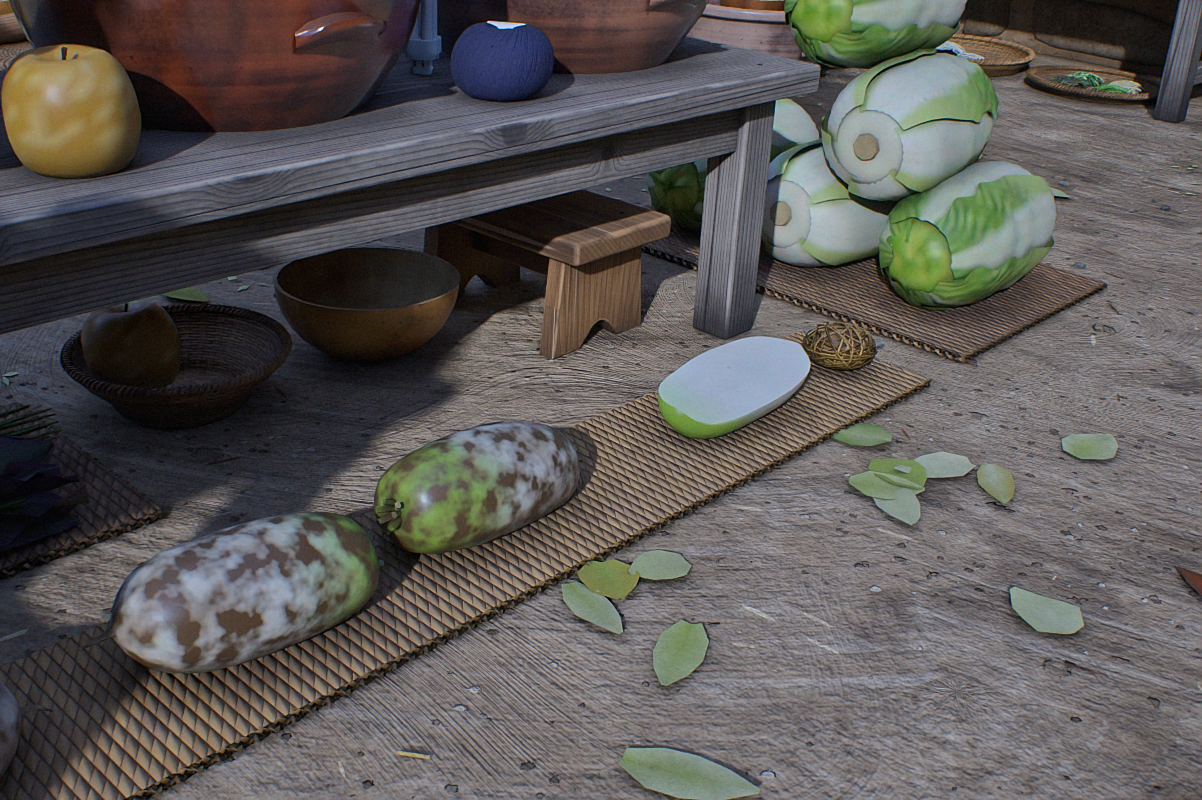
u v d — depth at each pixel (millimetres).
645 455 1294
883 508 1233
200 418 1304
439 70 1360
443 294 1440
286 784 865
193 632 892
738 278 1571
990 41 3465
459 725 928
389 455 1287
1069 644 1055
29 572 1071
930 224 1640
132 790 837
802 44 1685
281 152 1044
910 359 1575
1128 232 2099
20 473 1098
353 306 1564
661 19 1356
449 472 1062
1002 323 1673
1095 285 1826
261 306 1620
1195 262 1977
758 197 1545
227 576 909
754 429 1359
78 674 940
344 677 954
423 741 911
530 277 1763
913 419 1423
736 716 953
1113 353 1627
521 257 1606
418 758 895
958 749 932
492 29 1219
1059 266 1924
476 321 1612
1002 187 1675
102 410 1342
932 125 1613
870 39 1637
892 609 1089
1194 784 909
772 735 936
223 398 1281
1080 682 1010
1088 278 1851
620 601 1079
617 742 920
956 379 1528
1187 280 1898
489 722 933
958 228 1617
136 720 899
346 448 1295
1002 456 1354
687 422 1304
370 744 905
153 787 844
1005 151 2543
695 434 1311
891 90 1615
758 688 984
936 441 1378
